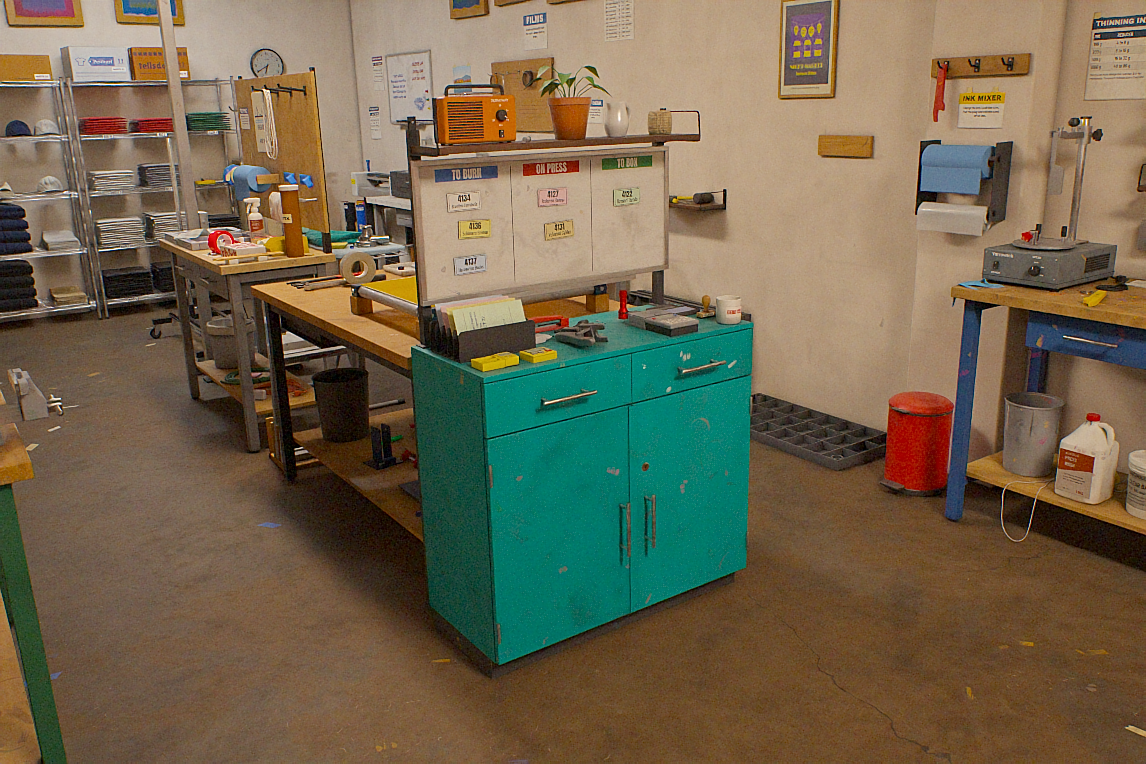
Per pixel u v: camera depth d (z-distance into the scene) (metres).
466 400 2.503
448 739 2.445
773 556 3.374
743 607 3.042
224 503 3.950
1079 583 3.136
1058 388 3.755
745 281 5.073
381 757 2.384
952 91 3.722
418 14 7.527
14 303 7.176
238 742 2.454
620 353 2.642
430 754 2.390
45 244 7.324
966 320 3.401
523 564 2.605
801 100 4.548
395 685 2.679
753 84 4.780
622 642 2.863
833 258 4.560
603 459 2.689
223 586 3.261
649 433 2.769
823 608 3.023
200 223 5.479
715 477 2.969
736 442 2.990
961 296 3.356
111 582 3.309
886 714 2.499
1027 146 3.522
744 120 4.873
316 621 3.023
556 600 2.702
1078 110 3.503
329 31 8.498
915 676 2.659
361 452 3.917
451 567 2.776
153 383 5.724
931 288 3.957
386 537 3.600
